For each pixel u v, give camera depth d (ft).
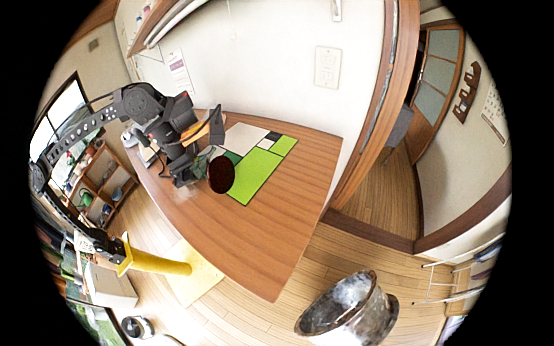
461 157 1.129
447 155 1.766
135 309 1.371
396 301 0.886
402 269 1.932
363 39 0.572
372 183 3.702
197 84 1.855
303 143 1.376
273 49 1.018
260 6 0.648
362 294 1.671
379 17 0.330
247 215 0.956
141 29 0.486
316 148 1.317
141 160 1.498
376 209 3.167
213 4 0.664
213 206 1.019
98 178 2.884
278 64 1.135
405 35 0.407
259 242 0.830
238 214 0.965
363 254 2.517
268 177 1.140
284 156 1.272
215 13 0.777
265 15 0.726
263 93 1.505
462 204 0.924
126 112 0.451
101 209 3.099
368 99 0.948
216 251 0.800
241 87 1.571
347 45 0.690
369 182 3.740
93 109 1.855
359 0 0.292
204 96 2.016
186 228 0.907
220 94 1.827
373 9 0.299
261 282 0.667
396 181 3.602
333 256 2.645
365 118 1.098
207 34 1.051
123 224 3.318
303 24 0.701
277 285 0.649
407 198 3.139
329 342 0.743
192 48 1.286
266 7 0.646
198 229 0.902
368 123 1.093
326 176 1.102
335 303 1.864
